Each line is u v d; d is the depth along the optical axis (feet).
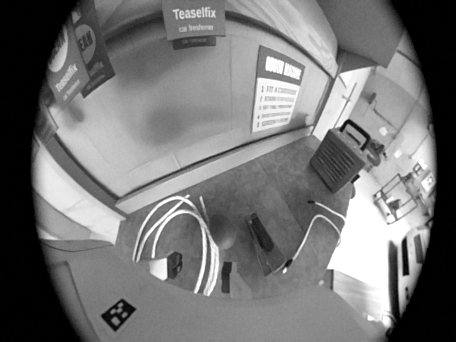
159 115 0.507
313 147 1.442
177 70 0.417
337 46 0.646
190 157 0.849
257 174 1.052
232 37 0.424
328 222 0.654
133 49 0.224
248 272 0.518
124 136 0.420
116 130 0.364
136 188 0.685
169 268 0.194
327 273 0.587
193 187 0.940
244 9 0.280
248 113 0.866
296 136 1.460
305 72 0.804
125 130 0.407
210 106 0.664
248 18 0.327
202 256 0.574
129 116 0.386
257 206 0.823
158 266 0.174
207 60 0.462
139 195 0.646
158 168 0.723
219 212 0.790
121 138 0.411
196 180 0.932
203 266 0.515
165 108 0.506
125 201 0.580
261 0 0.259
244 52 0.511
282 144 1.366
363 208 2.902
